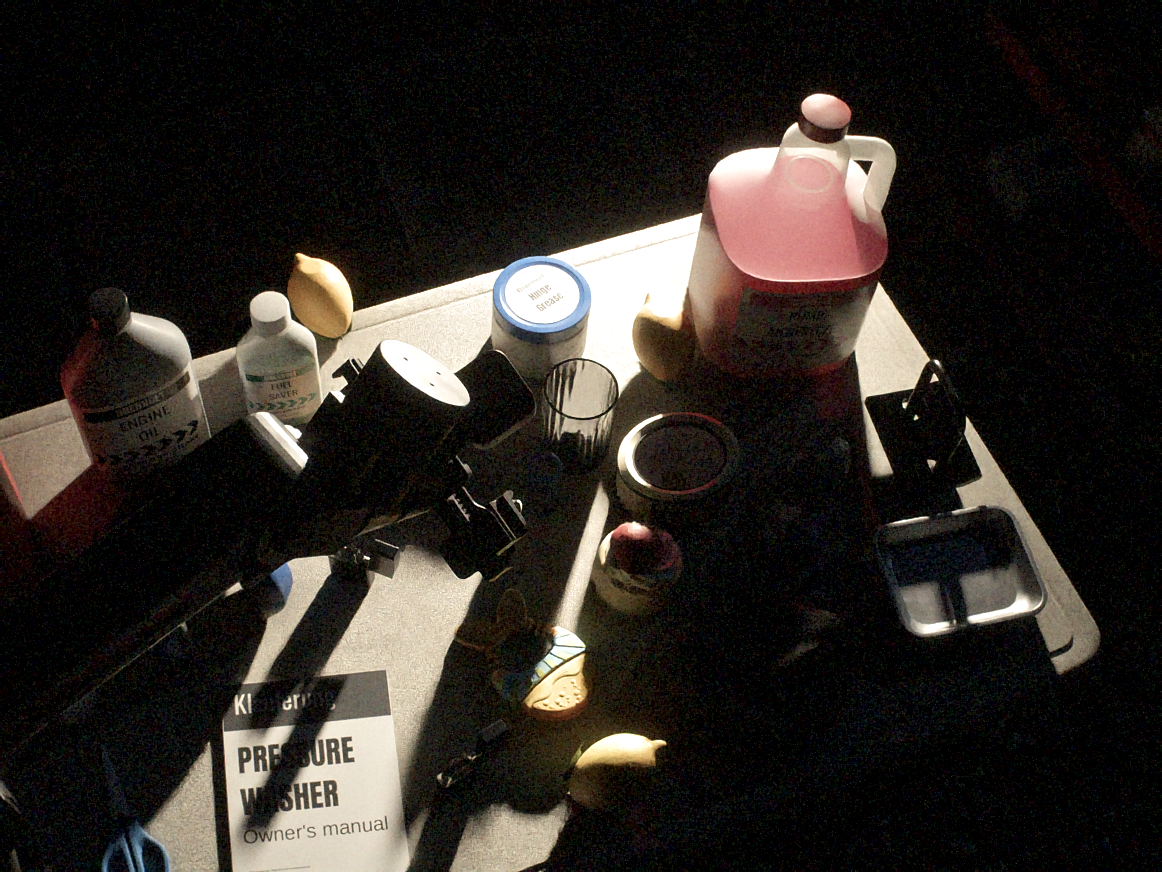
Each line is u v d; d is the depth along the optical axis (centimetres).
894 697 124.8
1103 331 228.0
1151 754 204.7
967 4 292.2
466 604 126.8
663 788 119.0
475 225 247.0
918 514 135.1
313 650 123.3
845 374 143.2
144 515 76.3
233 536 75.3
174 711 119.2
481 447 90.0
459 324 143.0
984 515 132.8
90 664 73.8
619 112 264.2
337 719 119.4
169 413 123.4
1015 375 239.5
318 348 140.3
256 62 266.5
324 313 137.0
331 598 126.1
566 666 121.7
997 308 246.5
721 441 131.8
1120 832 196.8
